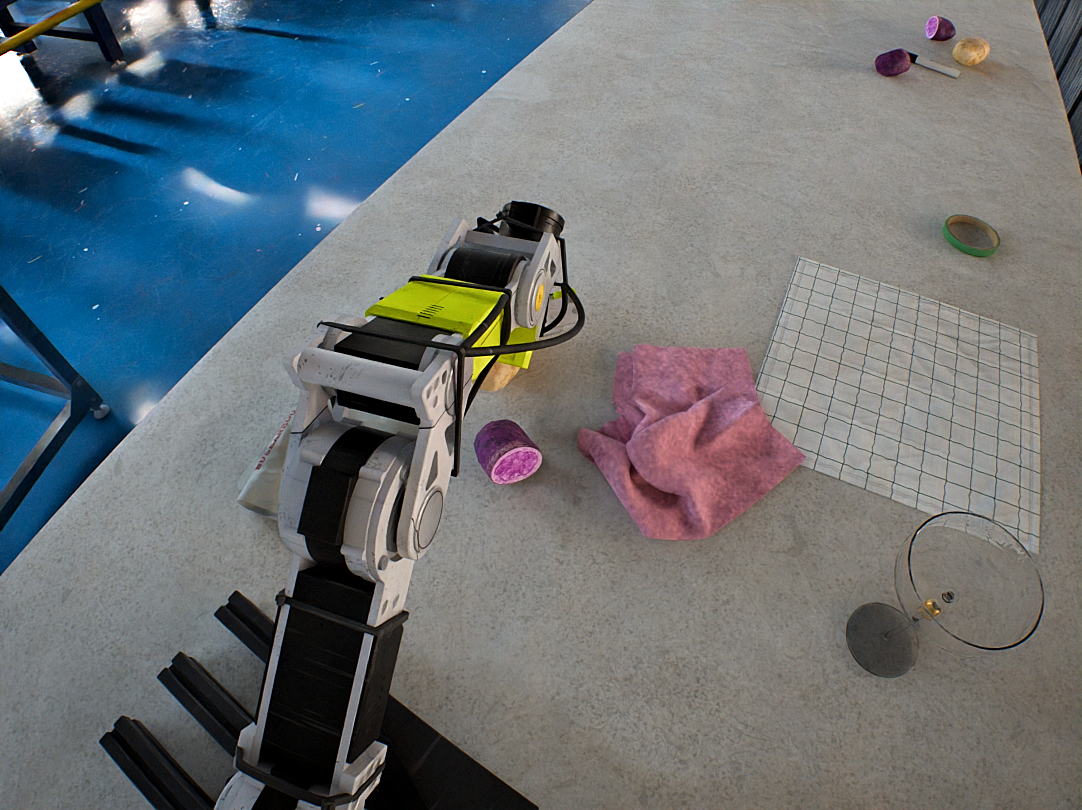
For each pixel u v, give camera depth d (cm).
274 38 327.9
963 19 140.6
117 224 225.8
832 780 46.0
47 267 212.1
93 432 165.6
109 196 238.3
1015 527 58.6
